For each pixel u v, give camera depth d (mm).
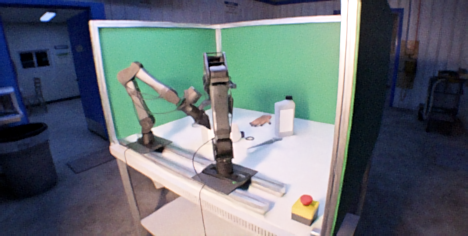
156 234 1455
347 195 648
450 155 2841
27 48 5943
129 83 1072
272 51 1692
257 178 885
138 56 1392
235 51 1886
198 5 4395
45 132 2222
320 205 775
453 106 3676
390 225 1751
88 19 2939
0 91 2210
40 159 2152
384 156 2935
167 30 1528
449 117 3561
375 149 3153
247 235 1403
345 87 474
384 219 1825
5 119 1879
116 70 1292
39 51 6303
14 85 2339
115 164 2863
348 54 452
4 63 2224
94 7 2896
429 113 3794
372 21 549
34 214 1868
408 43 4777
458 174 2389
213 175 887
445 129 3808
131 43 1336
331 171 538
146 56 1438
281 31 1605
